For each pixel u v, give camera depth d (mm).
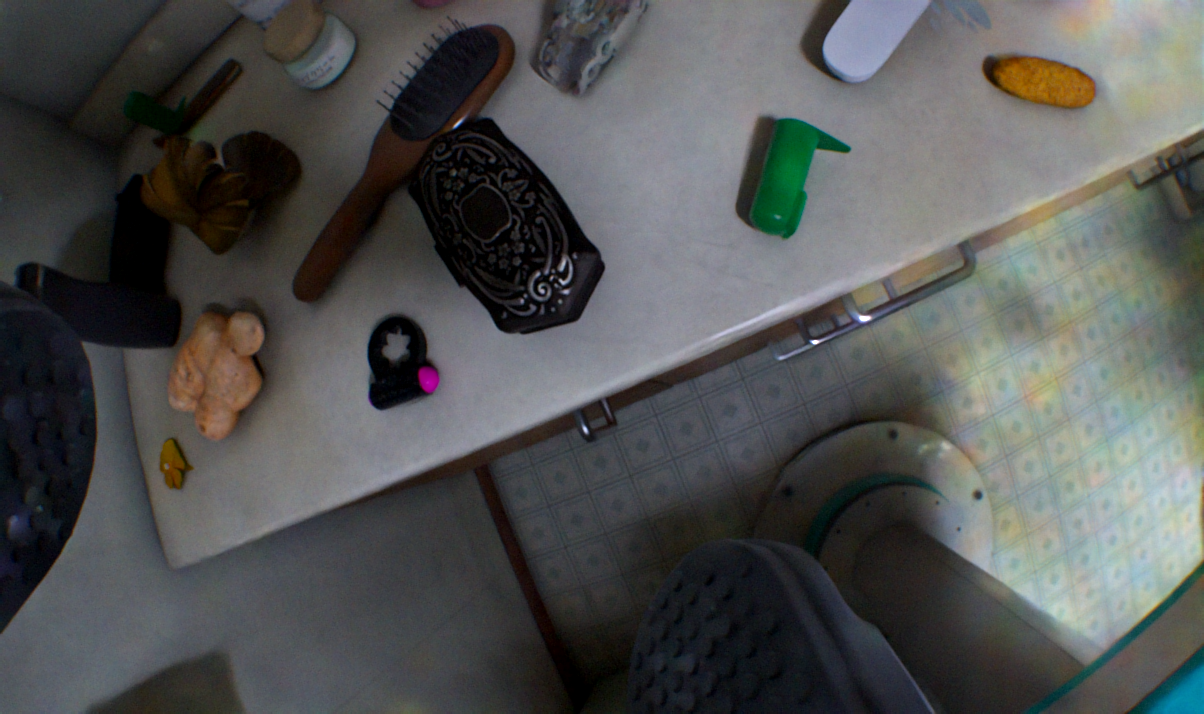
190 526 341
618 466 1052
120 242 336
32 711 171
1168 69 195
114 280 335
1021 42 226
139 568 323
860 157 249
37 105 296
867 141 248
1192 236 758
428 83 284
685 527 1016
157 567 342
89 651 240
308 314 318
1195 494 730
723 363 818
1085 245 847
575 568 1059
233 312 337
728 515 1000
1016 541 858
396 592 662
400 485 585
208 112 367
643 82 277
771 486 985
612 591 1040
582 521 1062
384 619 612
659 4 278
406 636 635
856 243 248
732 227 262
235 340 289
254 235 336
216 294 343
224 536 330
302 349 318
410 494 804
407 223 304
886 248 244
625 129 277
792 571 51
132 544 326
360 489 303
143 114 319
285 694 409
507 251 241
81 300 251
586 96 284
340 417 307
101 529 300
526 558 1084
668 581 69
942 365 921
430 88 283
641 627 71
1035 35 223
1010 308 890
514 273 241
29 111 287
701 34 271
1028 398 872
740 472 1000
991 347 898
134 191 336
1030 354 875
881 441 900
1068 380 849
